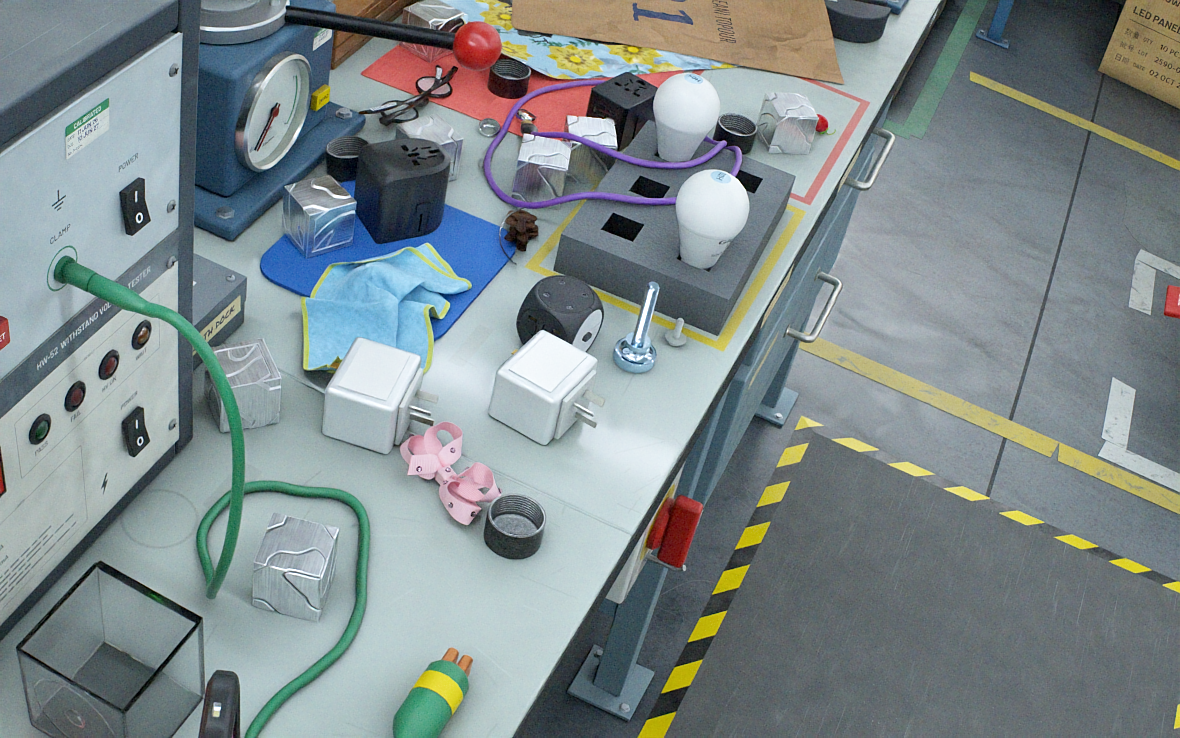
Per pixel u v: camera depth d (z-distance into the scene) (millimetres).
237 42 1139
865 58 1615
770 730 1884
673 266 1183
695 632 1993
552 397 1030
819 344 2519
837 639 2022
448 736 859
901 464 2323
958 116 3250
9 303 712
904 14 1728
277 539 891
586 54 1494
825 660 1989
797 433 2335
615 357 1138
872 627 2049
